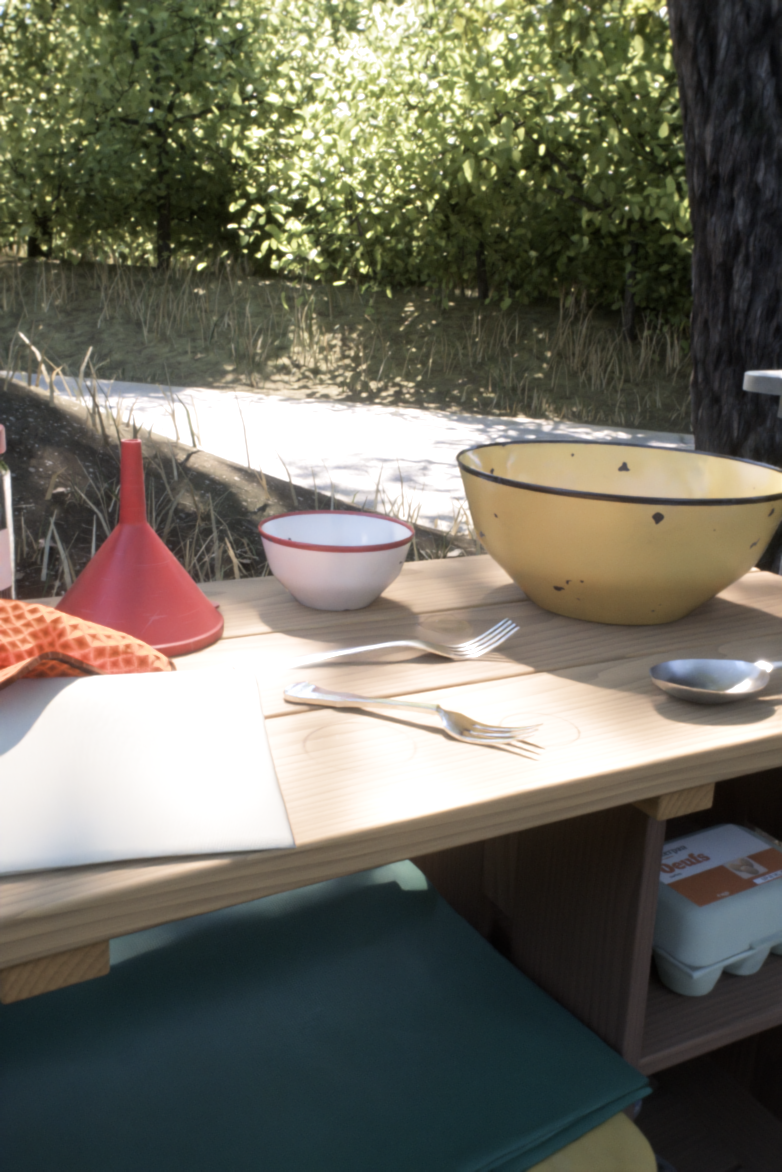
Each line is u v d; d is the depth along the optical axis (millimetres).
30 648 576
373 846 467
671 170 6671
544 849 743
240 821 452
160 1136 605
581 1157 616
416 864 917
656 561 698
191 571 1673
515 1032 692
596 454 910
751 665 644
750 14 2259
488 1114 629
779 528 2356
